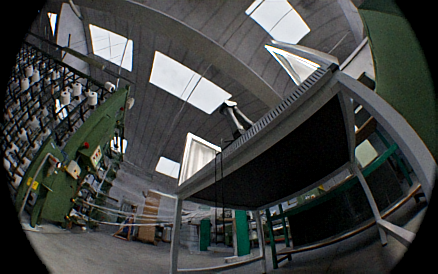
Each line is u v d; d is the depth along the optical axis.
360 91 0.175
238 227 1.921
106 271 0.294
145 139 6.401
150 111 5.285
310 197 2.678
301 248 0.762
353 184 0.645
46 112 0.647
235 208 1.078
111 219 4.384
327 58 0.298
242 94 3.736
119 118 1.945
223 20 2.344
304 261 0.711
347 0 0.845
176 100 4.727
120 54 2.930
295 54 0.429
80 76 1.231
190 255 1.921
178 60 3.044
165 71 3.557
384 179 0.418
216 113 5.065
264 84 2.637
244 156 0.465
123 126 1.975
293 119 0.346
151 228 2.813
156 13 1.466
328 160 0.621
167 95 4.539
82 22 1.362
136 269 0.567
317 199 0.891
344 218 0.676
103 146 1.239
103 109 1.245
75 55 1.097
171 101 4.797
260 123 0.415
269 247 2.447
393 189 0.302
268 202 1.132
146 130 6.069
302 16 2.133
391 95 0.203
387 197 0.328
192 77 3.604
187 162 1.170
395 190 0.279
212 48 2.090
